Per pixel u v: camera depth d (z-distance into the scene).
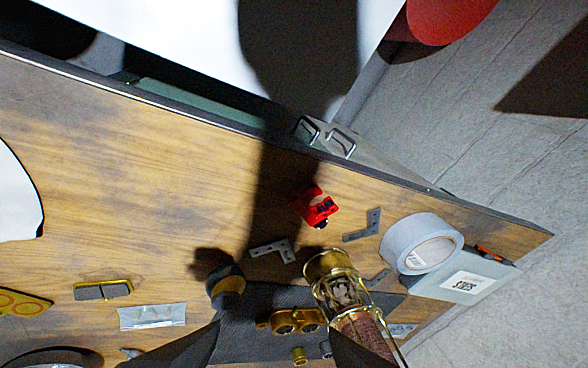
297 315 0.461
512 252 0.525
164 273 0.360
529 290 0.553
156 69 0.597
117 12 0.223
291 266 0.409
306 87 0.292
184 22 0.236
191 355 0.147
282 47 0.264
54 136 0.232
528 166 0.611
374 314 0.334
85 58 0.928
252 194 0.313
